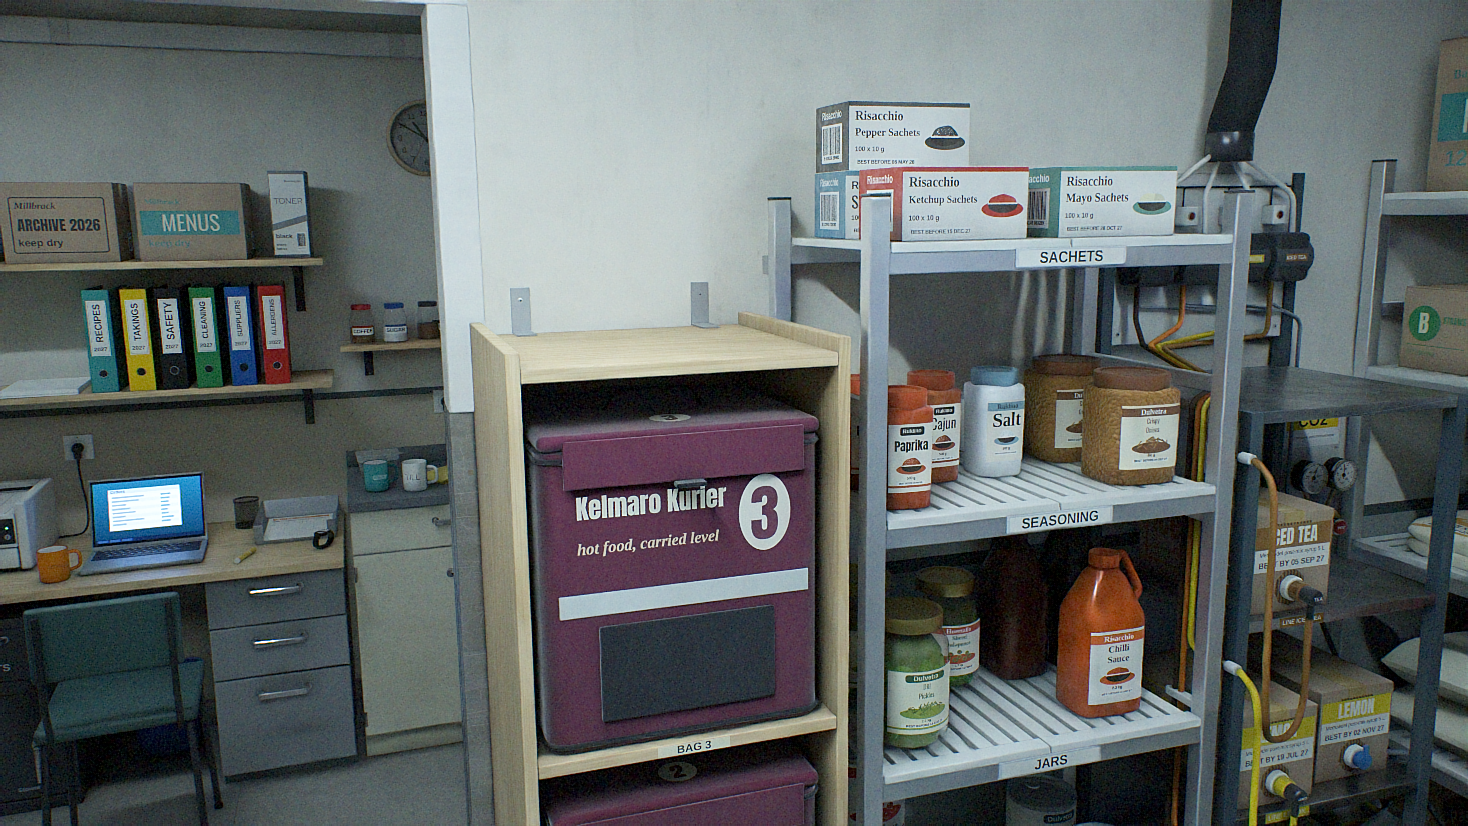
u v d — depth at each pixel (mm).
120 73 3656
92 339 3484
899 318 1964
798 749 1721
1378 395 1871
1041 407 1896
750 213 1844
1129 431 1713
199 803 3109
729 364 1427
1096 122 2027
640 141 1765
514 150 1706
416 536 3670
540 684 1487
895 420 1578
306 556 3560
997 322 2029
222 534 3816
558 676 1442
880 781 1619
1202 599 1780
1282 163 2175
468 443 1755
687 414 1529
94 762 3717
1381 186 2215
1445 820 2344
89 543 3733
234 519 3992
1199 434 1830
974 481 1774
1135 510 1691
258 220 3856
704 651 1493
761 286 1871
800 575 1527
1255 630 1805
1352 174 2234
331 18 3827
